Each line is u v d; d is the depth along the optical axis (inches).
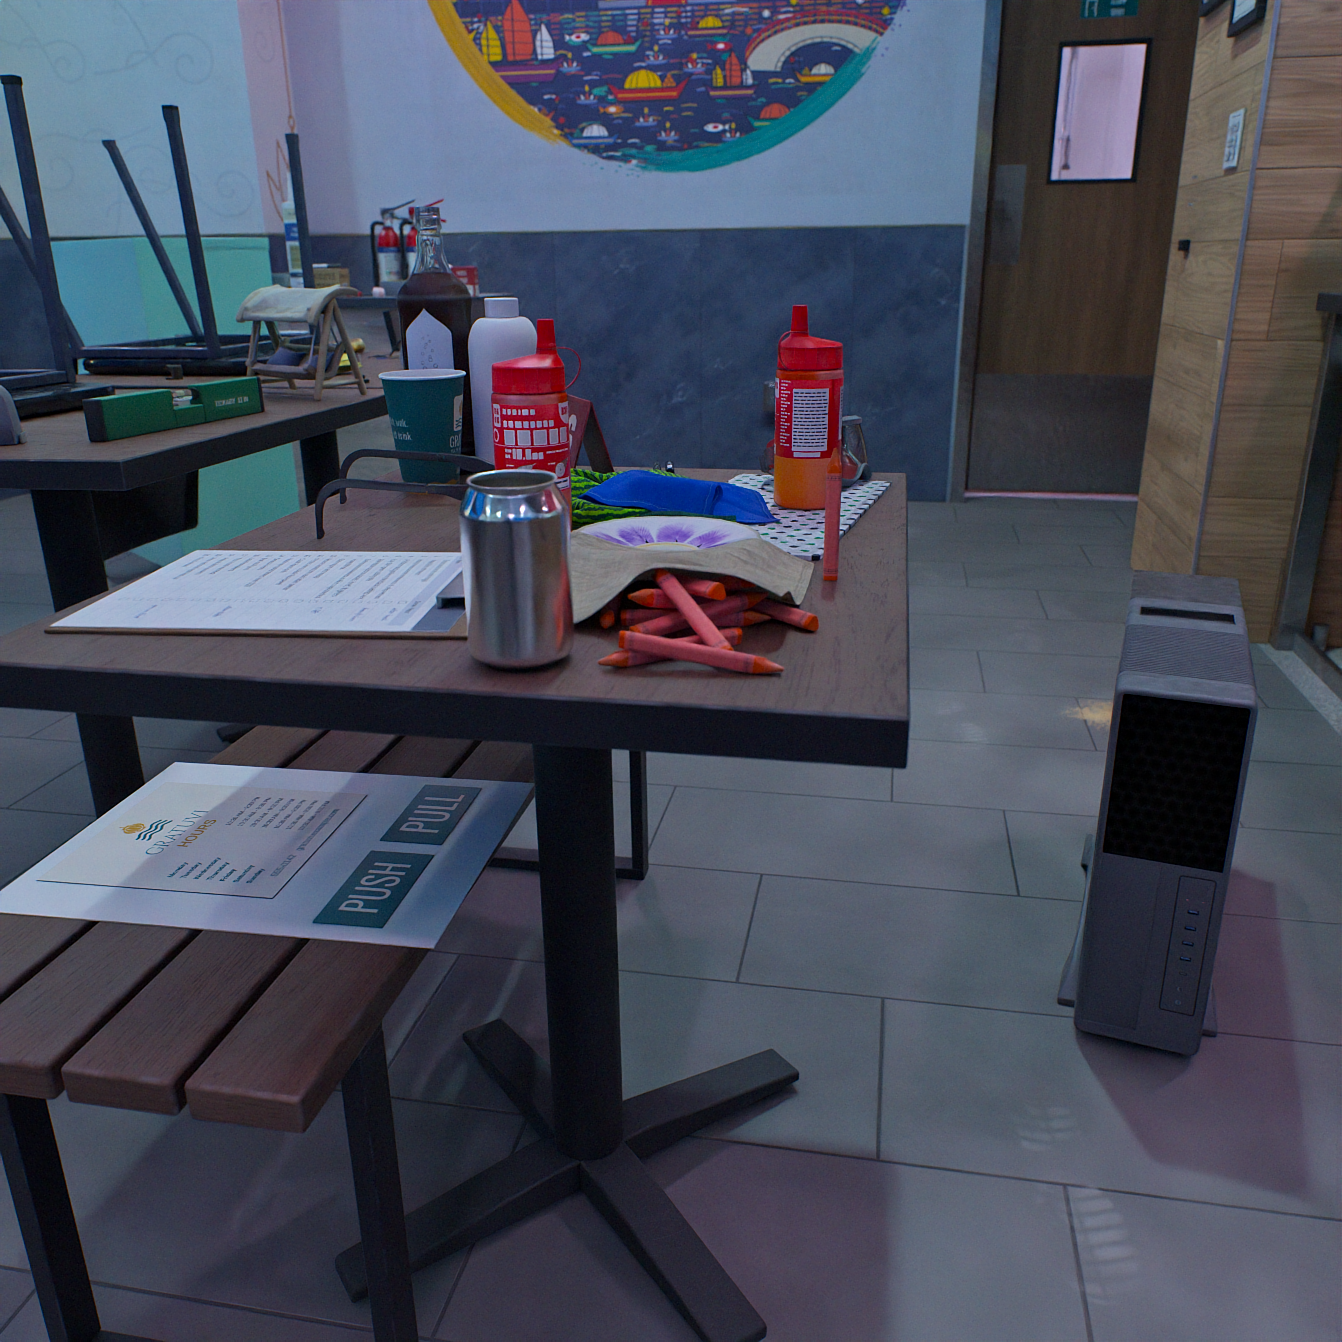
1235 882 72.62
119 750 68.35
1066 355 180.23
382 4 176.72
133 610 32.28
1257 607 115.75
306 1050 30.81
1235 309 107.15
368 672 27.64
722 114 172.83
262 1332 42.83
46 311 67.40
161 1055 30.68
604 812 43.25
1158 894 54.03
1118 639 118.53
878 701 25.48
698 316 182.94
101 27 172.37
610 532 38.84
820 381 42.14
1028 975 63.50
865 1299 43.90
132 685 28.10
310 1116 29.63
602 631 30.48
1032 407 183.72
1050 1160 50.53
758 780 87.54
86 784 88.18
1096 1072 55.92
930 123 167.96
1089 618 125.46
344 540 40.77
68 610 32.89
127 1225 47.67
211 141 174.97
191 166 176.84
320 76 182.04
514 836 79.47
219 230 179.38
